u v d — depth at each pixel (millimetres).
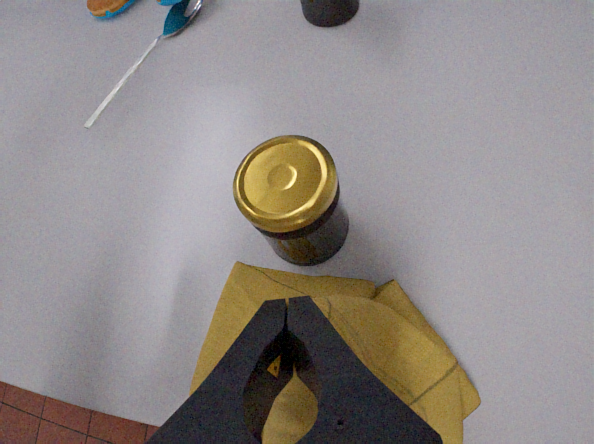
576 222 276
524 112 326
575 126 309
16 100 526
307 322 144
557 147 305
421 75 368
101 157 421
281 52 425
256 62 427
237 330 286
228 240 338
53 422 1031
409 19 406
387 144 343
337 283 292
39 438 1017
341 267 305
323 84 390
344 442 95
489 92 343
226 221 346
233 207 351
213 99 417
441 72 365
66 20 596
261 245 328
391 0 426
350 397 109
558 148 304
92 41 538
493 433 231
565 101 321
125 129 431
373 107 364
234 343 138
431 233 300
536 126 318
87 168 419
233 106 405
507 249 281
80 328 334
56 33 585
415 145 336
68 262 369
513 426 230
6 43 631
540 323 253
